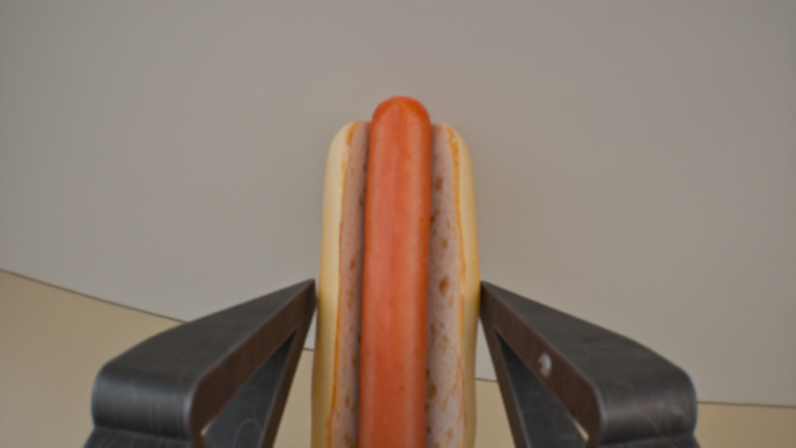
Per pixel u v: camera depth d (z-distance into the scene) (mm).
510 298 123
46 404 273
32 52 161
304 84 162
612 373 75
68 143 202
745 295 212
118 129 191
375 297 127
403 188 130
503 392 120
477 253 140
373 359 124
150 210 233
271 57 155
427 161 136
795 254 183
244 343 89
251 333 93
